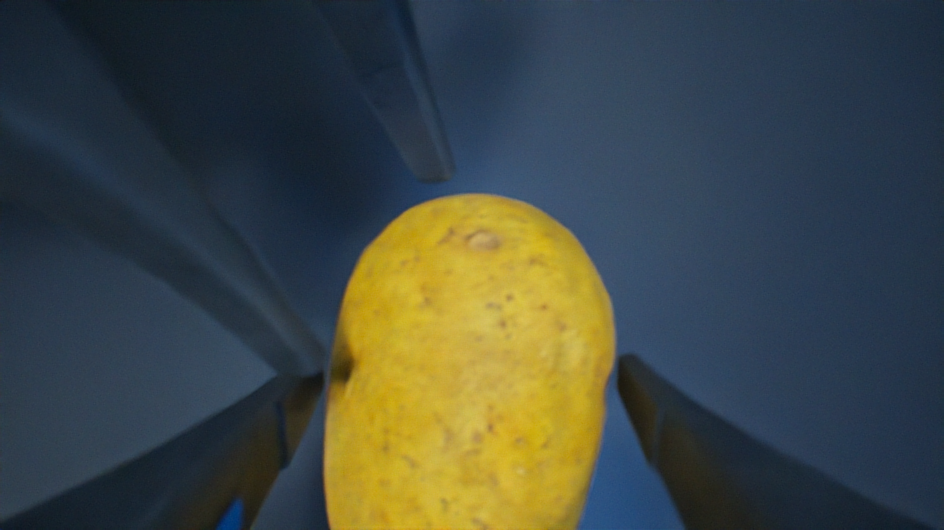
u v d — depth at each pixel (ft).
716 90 0.943
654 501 0.853
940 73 0.999
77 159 0.198
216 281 0.256
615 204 0.900
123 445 0.775
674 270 0.899
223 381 0.800
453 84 0.890
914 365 0.930
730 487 0.257
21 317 0.778
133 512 0.223
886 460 0.905
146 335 0.795
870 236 0.947
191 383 0.795
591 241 0.888
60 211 0.226
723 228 0.917
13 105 0.180
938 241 0.961
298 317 0.295
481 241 0.389
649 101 0.927
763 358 0.900
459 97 0.889
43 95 0.188
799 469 0.262
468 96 0.891
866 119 0.971
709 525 0.273
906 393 0.922
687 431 0.308
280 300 0.282
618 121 0.916
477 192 0.875
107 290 0.795
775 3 0.976
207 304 0.278
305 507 0.794
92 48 0.204
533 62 0.910
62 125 0.193
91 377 0.780
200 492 0.249
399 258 0.393
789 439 0.890
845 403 0.908
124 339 0.791
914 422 0.918
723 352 0.893
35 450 0.762
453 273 0.374
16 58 0.181
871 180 0.959
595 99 0.916
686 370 0.883
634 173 0.909
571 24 0.926
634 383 0.390
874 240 0.947
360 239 0.846
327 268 0.835
